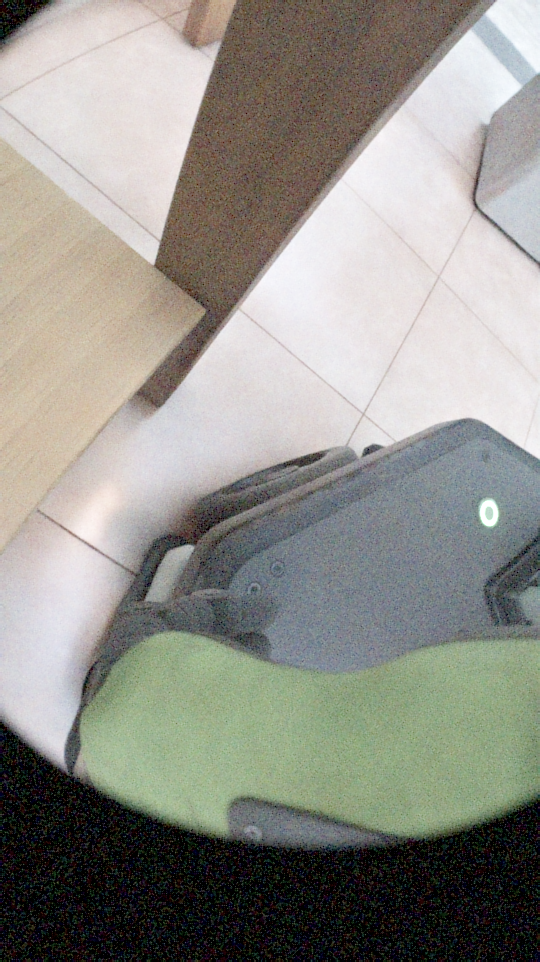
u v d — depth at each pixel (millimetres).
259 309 518
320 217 603
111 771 59
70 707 325
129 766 57
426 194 742
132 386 180
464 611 256
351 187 650
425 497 262
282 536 212
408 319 643
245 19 86
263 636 146
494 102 990
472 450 292
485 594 267
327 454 388
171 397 441
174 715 59
